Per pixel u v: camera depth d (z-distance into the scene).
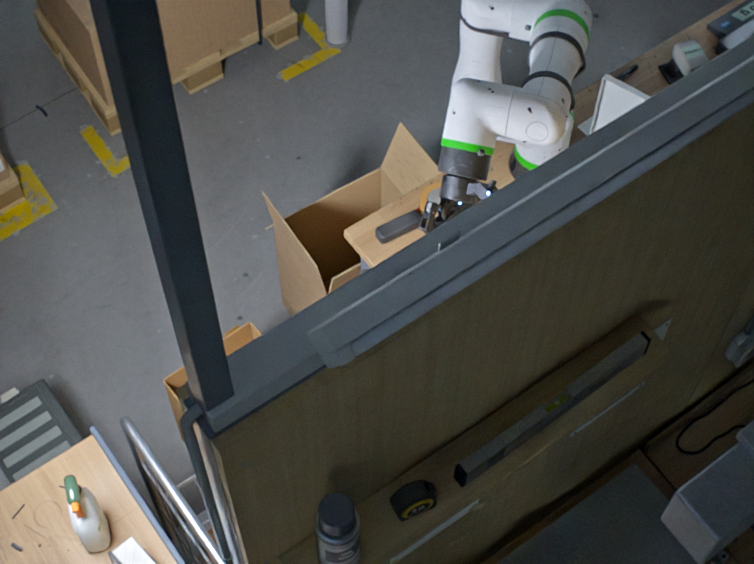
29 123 4.520
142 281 4.180
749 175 1.985
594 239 1.757
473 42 2.864
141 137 1.027
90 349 4.051
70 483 2.579
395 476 1.993
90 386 3.984
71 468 2.879
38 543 2.785
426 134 4.487
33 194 4.360
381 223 3.220
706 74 1.743
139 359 4.033
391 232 3.155
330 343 1.410
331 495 1.773
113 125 4.444
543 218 1.499
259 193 4.358
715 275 2.292
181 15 4.240
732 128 1.776
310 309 1.550
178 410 3.617
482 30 2.812
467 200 2.471
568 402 2.035
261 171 4.406
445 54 4.677
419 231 3.208
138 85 0.976
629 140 1.544
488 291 1.655
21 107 4.559
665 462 2.940
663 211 1.851
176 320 1.323
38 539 2.790
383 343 1.580
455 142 2.448
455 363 1.779
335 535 1.781
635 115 1.704
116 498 2.843
